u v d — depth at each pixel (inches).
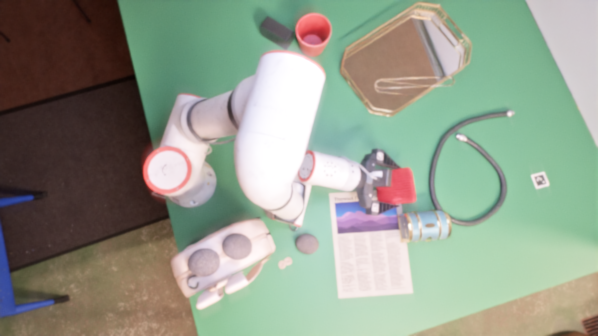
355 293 40.04
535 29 46.39
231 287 28.01
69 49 85.22
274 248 37.95
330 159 34.49
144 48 45.99
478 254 40.85
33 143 80.70
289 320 39.51
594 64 40.64
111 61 84.59
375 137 43.59
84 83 83.51
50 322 73.41
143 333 72.95
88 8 87.36
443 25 46.11
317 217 41.71
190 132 33.97
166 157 34.60
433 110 44.25
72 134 81.09
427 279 40.33
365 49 45.47
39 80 83.69
